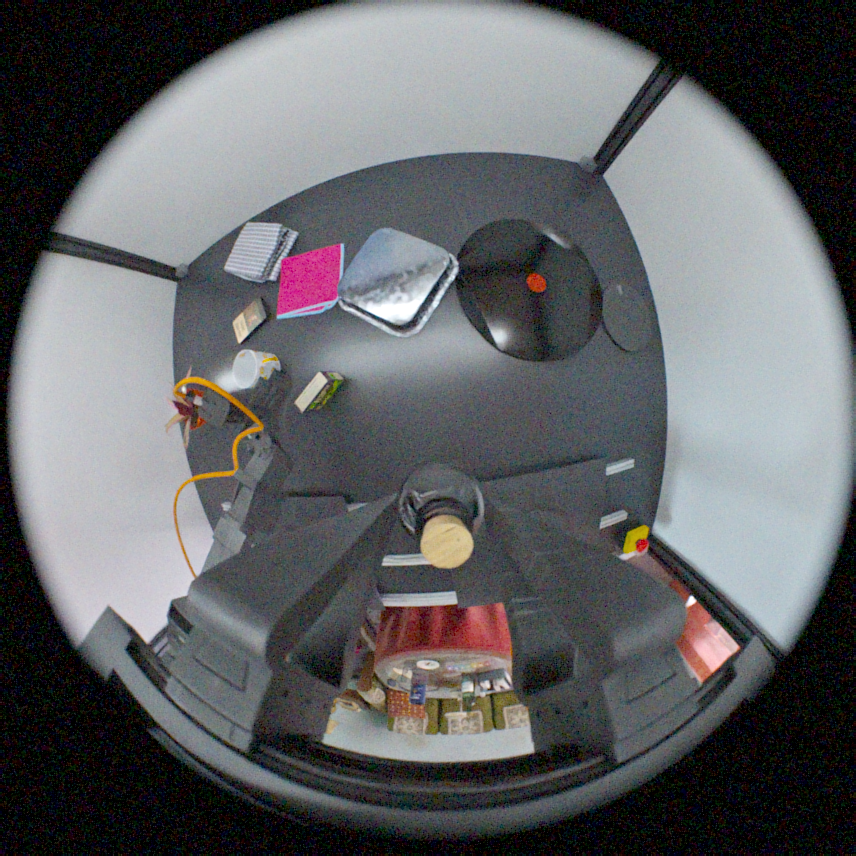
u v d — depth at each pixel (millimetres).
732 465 224
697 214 154
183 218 253
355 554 52
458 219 408
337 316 452
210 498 548
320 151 286
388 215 412
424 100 193
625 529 468
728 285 165
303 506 489
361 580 61
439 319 444
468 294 427
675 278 302
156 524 346
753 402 168
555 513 451
